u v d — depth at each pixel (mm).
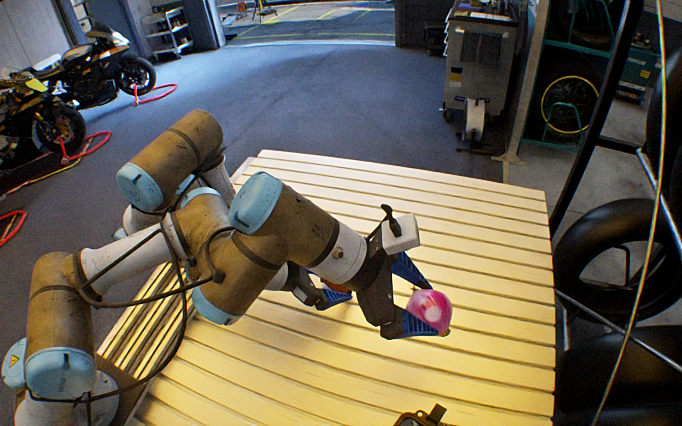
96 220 2311
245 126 3042
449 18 2117
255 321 675
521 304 640
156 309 677
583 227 1077
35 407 267
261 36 5582
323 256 333
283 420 530
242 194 313
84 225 2286
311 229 319
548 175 2190
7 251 2176
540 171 2227
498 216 825
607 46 1633
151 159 404
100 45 3340
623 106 2928
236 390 573
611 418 614
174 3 4944
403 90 3288
